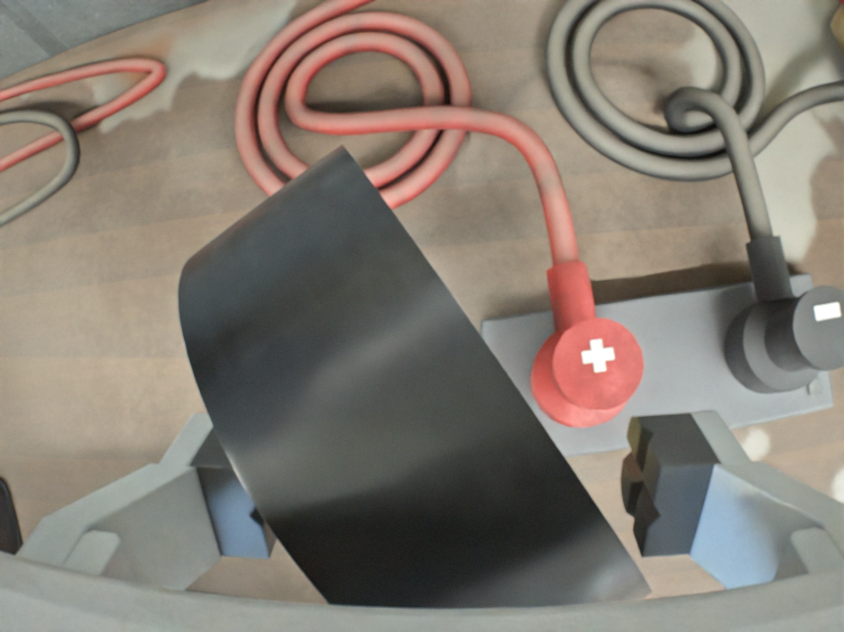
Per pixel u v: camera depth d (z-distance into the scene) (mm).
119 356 279
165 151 297
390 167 271
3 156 314
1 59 315
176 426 269
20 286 294
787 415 230
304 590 249
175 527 80
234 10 311
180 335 277
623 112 275
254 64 290
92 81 314
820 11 275
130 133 303
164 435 268
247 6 310
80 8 297
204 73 304
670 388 238
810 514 66
